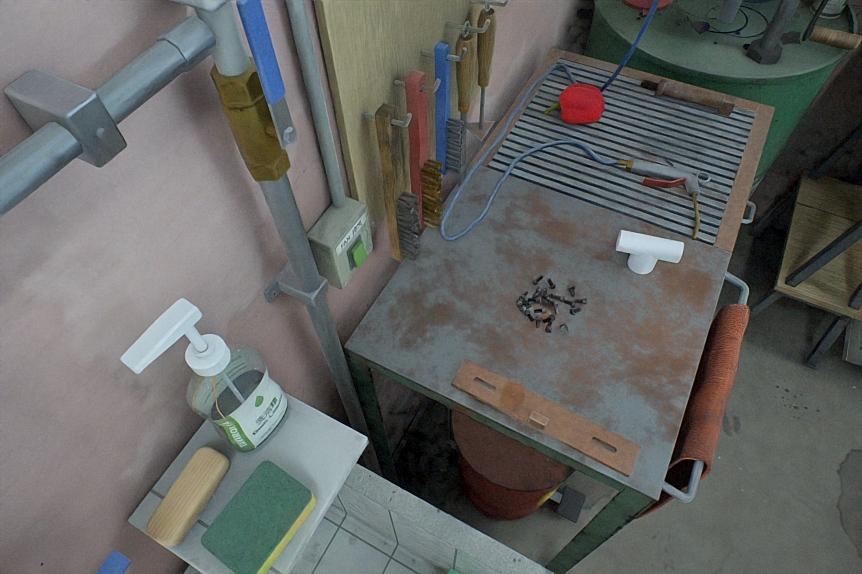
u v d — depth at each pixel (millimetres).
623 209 970
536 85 1162
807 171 1776
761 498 1512
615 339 827
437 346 829
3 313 367
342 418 1044
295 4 476
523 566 697
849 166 1742
